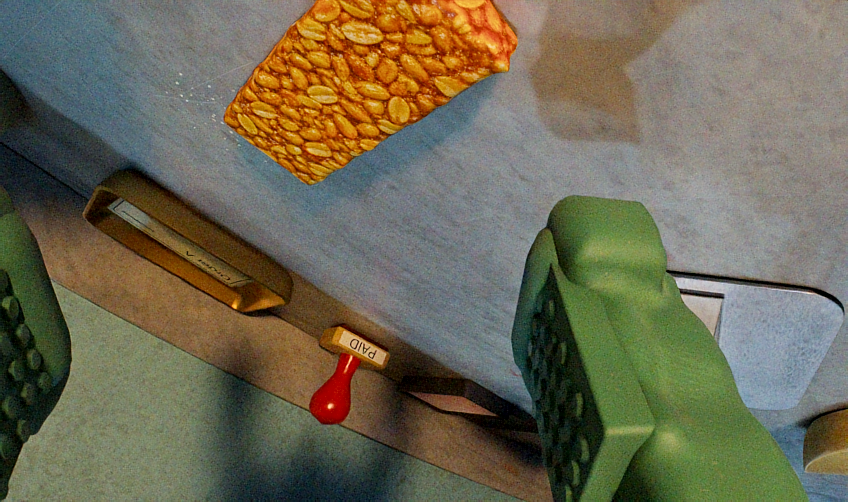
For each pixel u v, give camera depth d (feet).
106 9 0.515
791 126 0.465
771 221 0.585
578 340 0.202
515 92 0.511
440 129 0.584
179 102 0.647
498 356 1.210
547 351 0.240
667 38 0.420
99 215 0.999
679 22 0.405
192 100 0.637
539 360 0.246
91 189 0.994
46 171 0.978
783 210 0.564
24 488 0.913
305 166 0.623
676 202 0.598
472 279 0.895
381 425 1.637
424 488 1.804
